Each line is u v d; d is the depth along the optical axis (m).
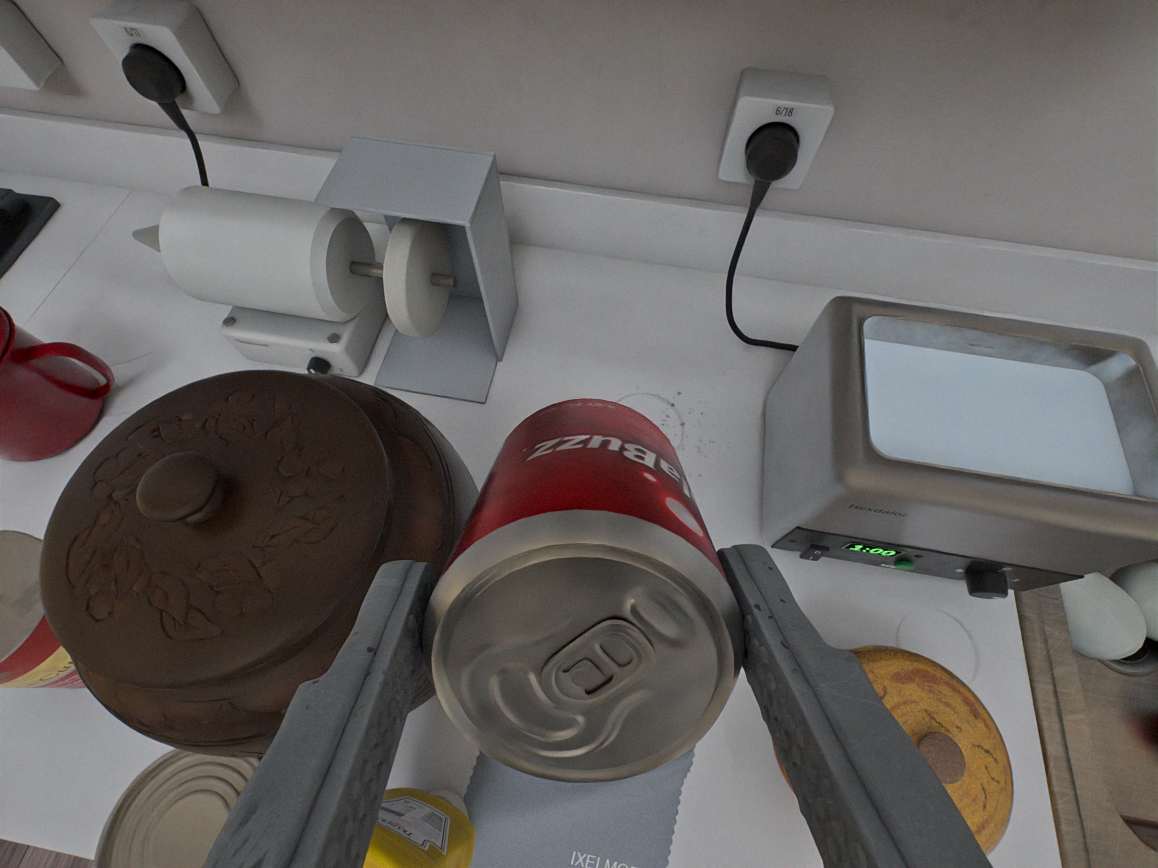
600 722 0.109
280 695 0.209
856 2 0.359
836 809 0.074
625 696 0.106
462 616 0.101
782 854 0.356
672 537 0.100
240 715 0.207
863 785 0.073
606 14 0.391
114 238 0.591
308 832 0.068
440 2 0.403
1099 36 0.353
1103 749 0.517
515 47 0.423
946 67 0.384
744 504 0.465
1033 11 0.347
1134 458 0.334
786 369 0.442
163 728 0.209
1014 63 0.374
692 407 0.507
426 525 0.242
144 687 0.189
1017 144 0.422
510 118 0.478
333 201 0.376
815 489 0.339
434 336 0.534
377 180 0.386
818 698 0.085
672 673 0.104
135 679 0.188
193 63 0.441
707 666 0.104
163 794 0.271
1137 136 0.402
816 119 0.391
